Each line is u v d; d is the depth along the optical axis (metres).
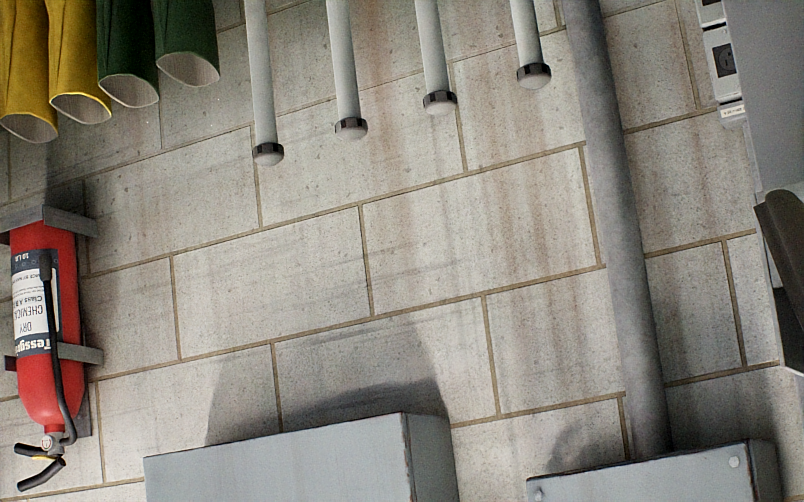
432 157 2.281
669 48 2.115
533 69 1.894
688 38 2.102
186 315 2.464
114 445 2.493
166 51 2.234
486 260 2.202
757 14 0.770
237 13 2.530
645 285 1.997
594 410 2.072
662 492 1.825
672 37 2.116
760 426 1.946
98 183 2.620
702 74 2.082
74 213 2.552
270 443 2.136
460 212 2.239
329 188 2.366
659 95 2.110
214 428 2.394
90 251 2.600
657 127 2.103
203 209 2.487
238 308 2.413
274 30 2.482
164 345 2.476
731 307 1.999
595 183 2.049
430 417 2.123
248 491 2.140
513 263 2.179
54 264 2.487
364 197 2.330
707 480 1.798
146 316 2.507
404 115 2.321
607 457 2.049
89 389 2.544
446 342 2.210
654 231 2.077
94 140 2.645
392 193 2.305
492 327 2.177
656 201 2.083
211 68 2.337
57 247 2.501
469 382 2.179
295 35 2.458
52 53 2.357
